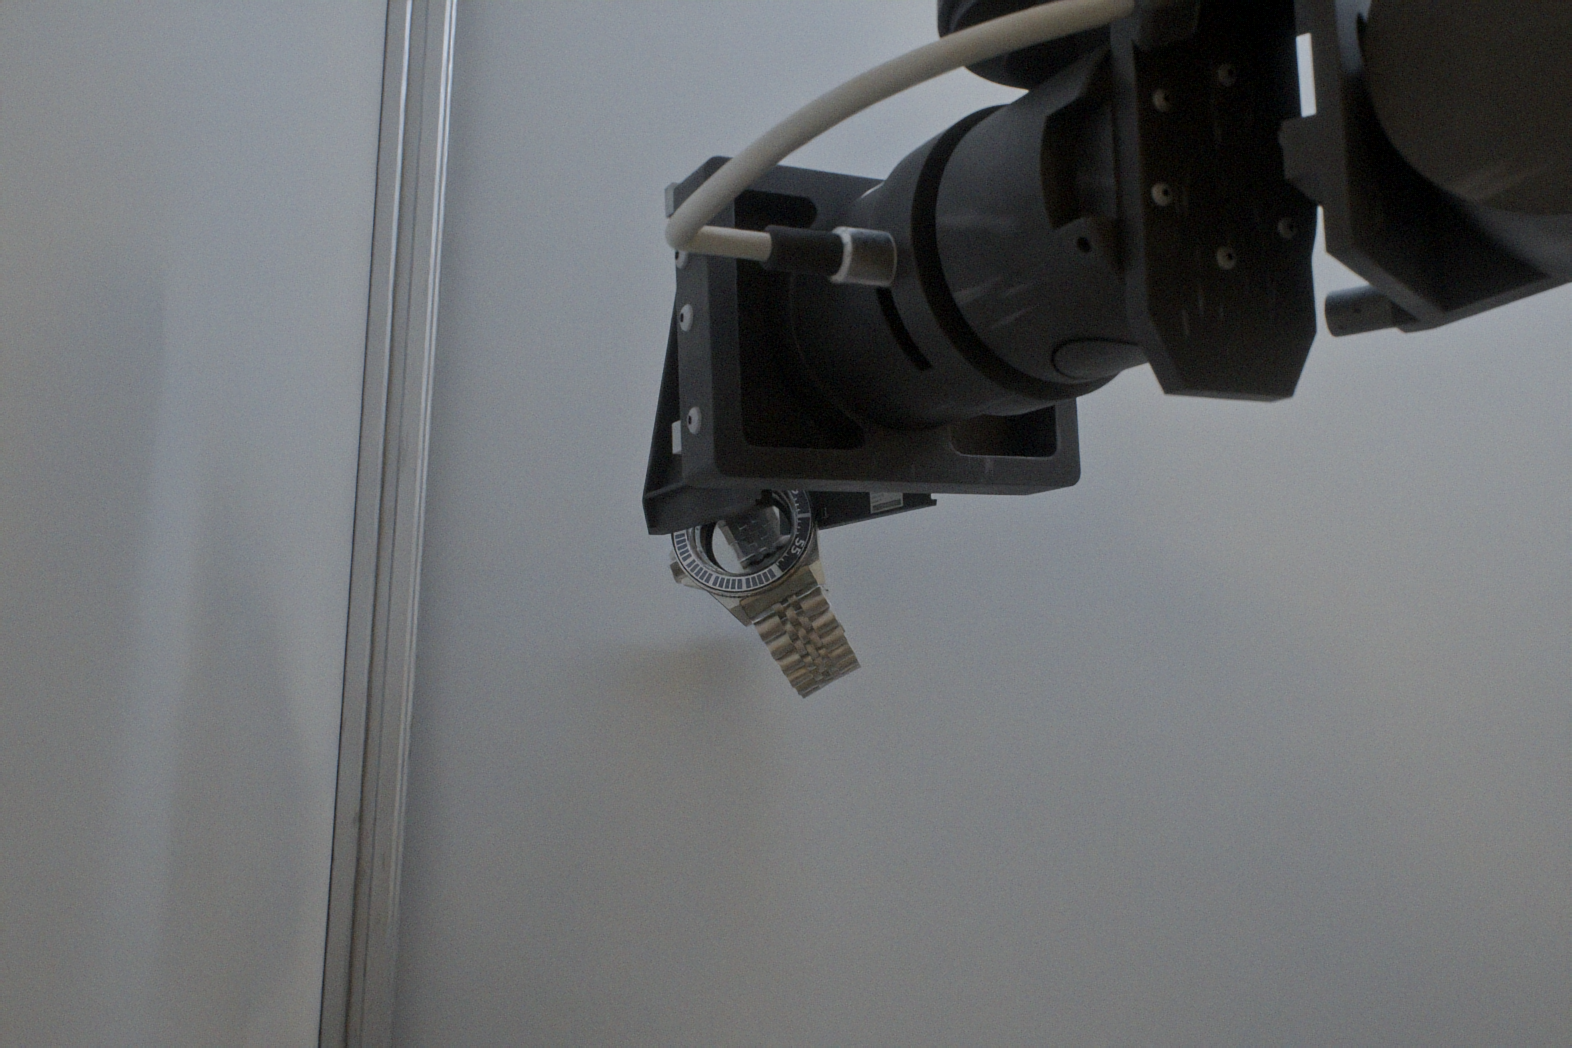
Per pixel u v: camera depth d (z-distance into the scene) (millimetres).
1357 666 502
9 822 210
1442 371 508
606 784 472
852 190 322
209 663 304
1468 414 508
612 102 477
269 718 357
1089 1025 488
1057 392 277
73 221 220
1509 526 509
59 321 217
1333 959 499
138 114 244
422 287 449
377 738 449
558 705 471
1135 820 492
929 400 295
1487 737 507
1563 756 510
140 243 249
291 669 377
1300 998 497
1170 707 494
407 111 454
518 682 469
